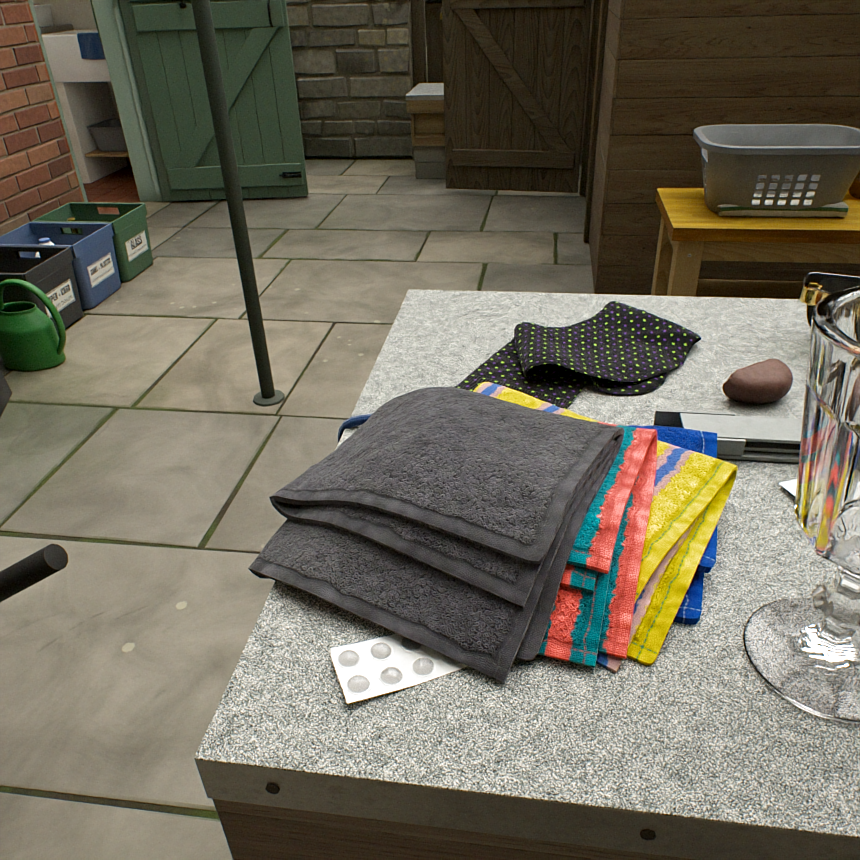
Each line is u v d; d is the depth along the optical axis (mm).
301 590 371
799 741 292
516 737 297
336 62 4820
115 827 1151
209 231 3794
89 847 1126
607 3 2934
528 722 303
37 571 835
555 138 3990
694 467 406
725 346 589
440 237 3599
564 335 589
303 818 308
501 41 3824
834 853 267
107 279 3032
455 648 327
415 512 356
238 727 305
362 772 286
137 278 3237
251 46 3845
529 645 326
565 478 356
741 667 323
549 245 3448
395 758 291
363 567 357
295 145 4131
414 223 3805
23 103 3044
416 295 699
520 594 329
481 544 341
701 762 286
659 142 2554
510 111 3992
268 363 2217
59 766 1243
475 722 304
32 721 1320
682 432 438
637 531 359
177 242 3655
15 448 2091
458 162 4183
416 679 322
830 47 2334
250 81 3950
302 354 2547
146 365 2512
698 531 373
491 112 4018
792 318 630
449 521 349
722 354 577
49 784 1216
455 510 352
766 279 2751
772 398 502
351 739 299
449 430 395
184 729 1296
